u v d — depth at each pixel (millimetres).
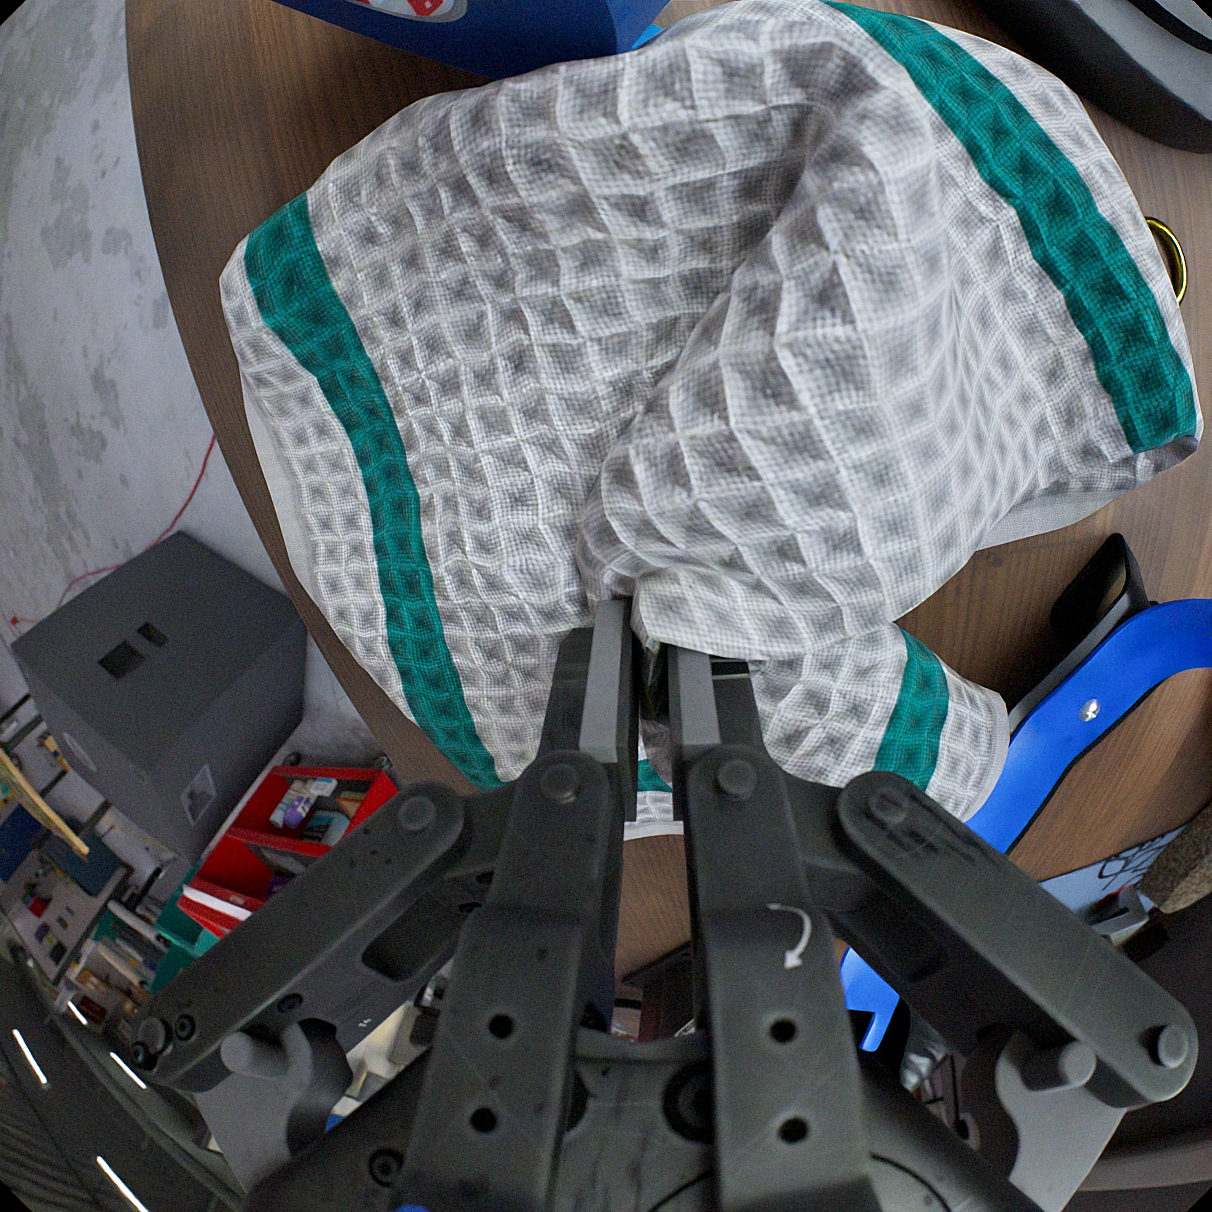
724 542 70
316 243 64
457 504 98
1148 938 217
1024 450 71
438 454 95
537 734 121
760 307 50
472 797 65
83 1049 3470
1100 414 60
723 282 66
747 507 64
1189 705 109
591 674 77
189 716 925
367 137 54
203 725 970
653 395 67
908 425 54
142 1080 4202
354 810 1664
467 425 88
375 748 1701
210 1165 2649
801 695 92
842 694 89
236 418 106
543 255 61
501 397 83
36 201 659
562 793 57
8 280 812
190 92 56
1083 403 62
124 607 995
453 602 107
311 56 56
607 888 66
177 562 1209
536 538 95
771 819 53
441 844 54
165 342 978
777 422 55
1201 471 72
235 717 1132
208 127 63
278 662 1298
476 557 100
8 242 721
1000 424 68
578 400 80
